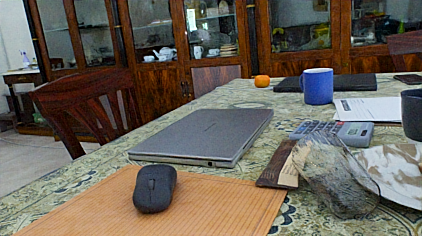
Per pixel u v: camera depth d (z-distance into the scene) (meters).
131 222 0.393
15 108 3.943
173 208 0.413
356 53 1.976
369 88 0.938
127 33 2.730
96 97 1.100
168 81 2.684
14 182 2.498
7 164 2.941
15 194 0.509
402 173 0.429
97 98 1.102
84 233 0.381
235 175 0.496
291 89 1.049
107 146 0.698
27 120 4.240
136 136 0.755
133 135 0.761
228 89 1.243
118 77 1.229
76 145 0.914
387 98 0.805
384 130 0.613
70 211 0.437
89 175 0.562
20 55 4.230
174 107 2.730
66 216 0.425
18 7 3.991
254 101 0.989
